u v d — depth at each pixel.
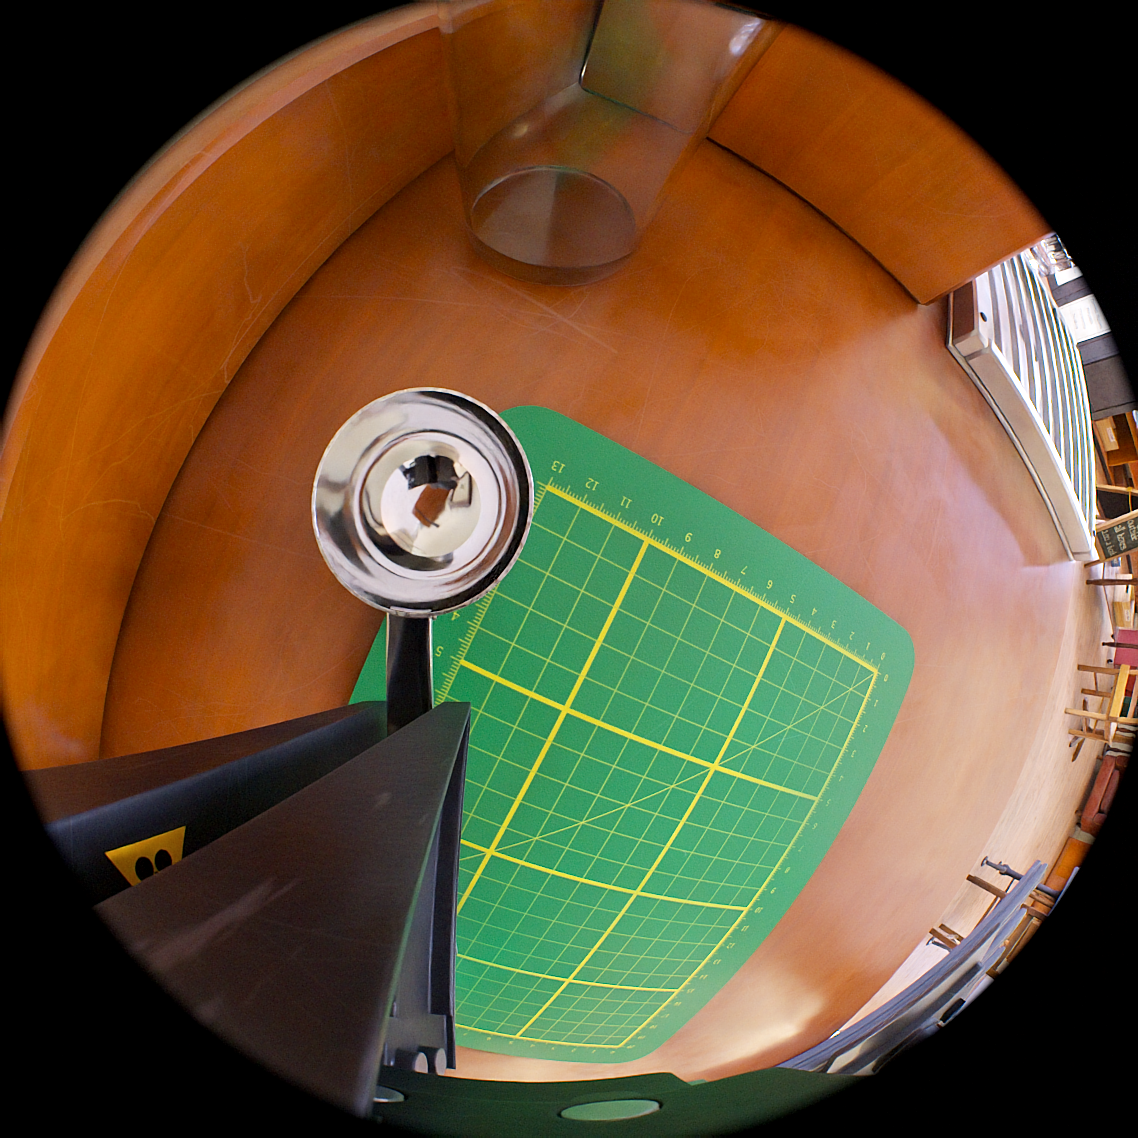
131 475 0.076
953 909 1.323
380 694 0.107
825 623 0.127
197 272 0.061
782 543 0.125
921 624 0.138
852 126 0.081
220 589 0.102
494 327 0.115
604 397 0.119
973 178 0.063
